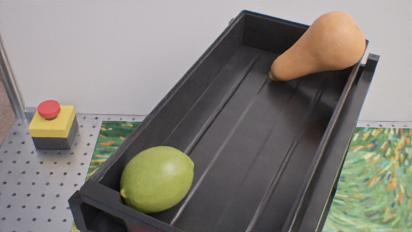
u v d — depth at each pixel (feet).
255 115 1.736
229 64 1.972
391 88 2.835
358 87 1.802
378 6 2.456
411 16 2.491
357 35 1.624
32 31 2.621
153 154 1.308
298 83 1.883
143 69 2.786
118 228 1.369
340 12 1.655
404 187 2.603
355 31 1.623
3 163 2.714
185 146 1.604
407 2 2.435
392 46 2.626
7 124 6.480
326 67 1.702
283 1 2.451
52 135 2.719
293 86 1.872
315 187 1.494
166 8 2.498
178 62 2.743
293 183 1.483
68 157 2.755
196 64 1.702
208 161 1.552
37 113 2.784
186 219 1.380
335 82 1.888
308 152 1.588
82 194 1.231
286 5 2.466
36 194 2.544
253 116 1.732
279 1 2.451
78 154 2.775
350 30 1.611
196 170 1.521
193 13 2.514
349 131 1.613
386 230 2.386
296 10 2.485
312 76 1.917
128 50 2.694
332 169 1.479
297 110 1.754
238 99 1.799
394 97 2.884
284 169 1.530
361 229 2.389
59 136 2.723
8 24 2.594
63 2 2.490
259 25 1.991
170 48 2.676
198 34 2.606
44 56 2.739
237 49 2.050
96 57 2.734
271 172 1.518
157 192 1.263
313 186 1.497
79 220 1.351
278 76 1.825
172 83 2.854
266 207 1.411
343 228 2.393
